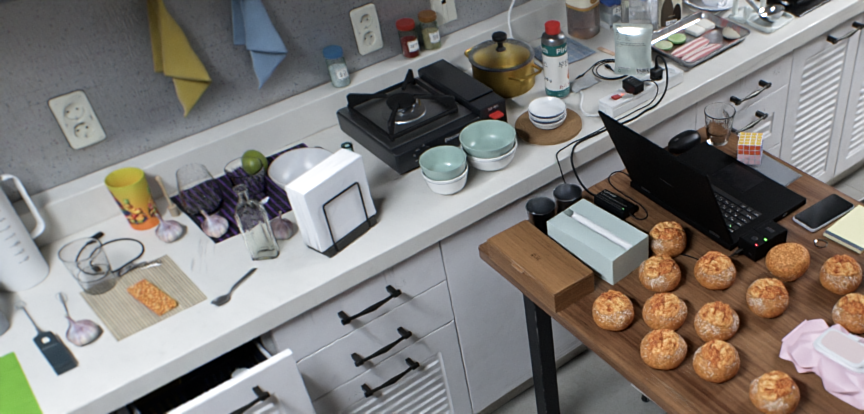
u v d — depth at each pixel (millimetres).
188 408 1839
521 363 2704
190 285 2015
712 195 2020
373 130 2320
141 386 1847
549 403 2589
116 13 2046
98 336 1915
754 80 2789
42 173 2110
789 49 2798
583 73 2637
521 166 2322
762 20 2837
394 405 2417
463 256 2304
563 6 2811
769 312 1999
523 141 2404
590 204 2224
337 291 2058
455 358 2485
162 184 2143
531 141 2391
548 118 2381
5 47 1944
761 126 2954
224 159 2310
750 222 2244
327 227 2037
